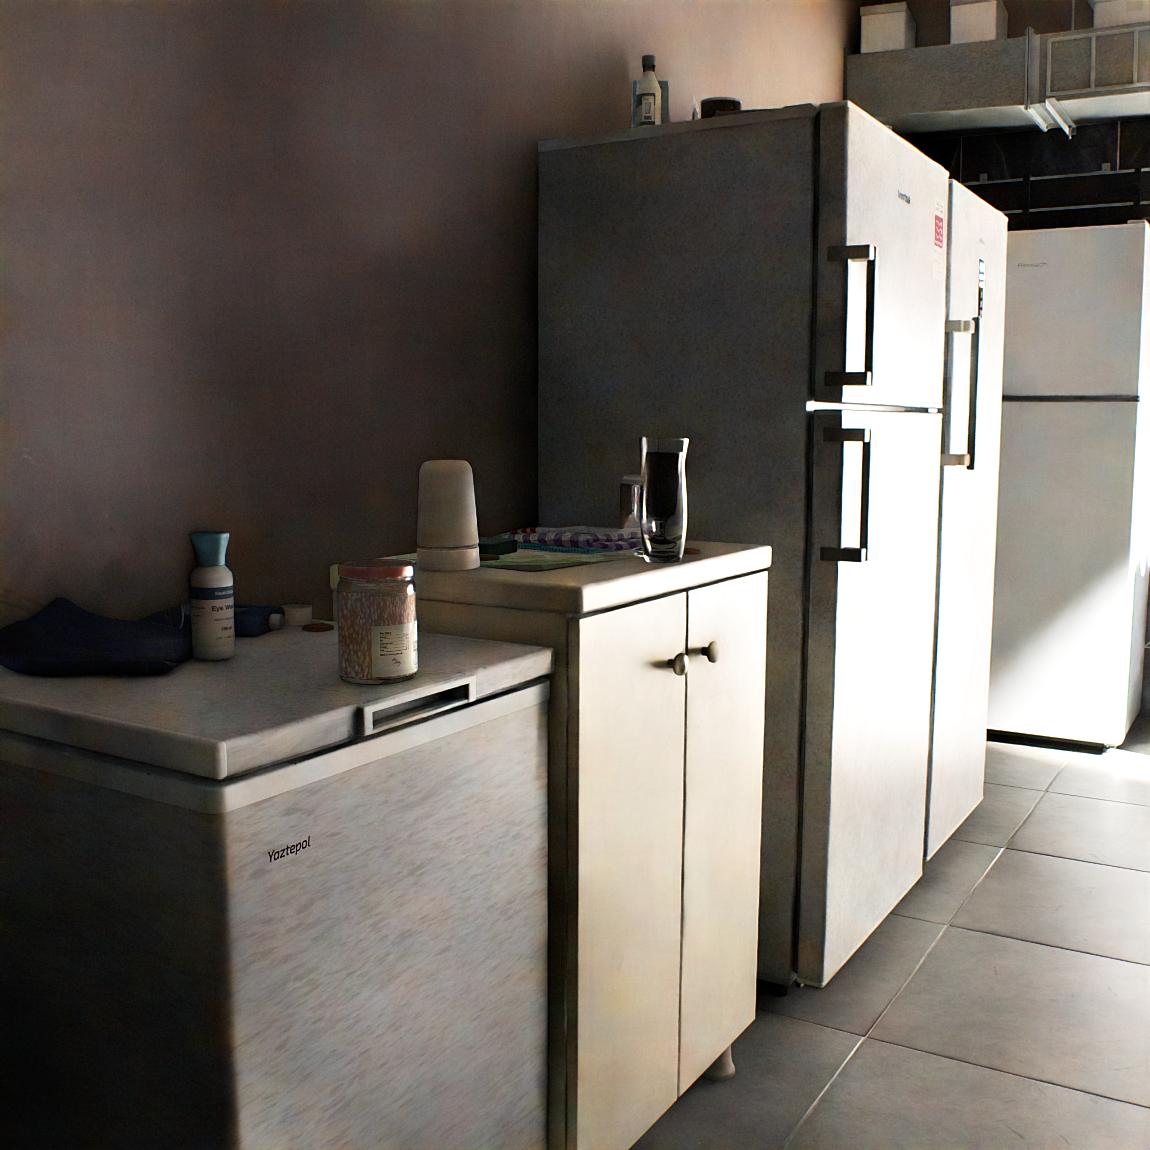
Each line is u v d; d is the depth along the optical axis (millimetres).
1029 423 4171
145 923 1129
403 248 2184
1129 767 4022
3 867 1246
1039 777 3914
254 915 1106
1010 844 3281
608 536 1866
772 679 2305
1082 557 4123
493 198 2408
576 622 1518
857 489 2283
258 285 1891
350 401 2092
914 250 2508
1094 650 4132
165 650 1458
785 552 2266
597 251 2410
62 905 1197
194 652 1420
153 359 1729
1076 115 3976
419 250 2223
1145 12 3678
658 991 1781
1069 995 2393
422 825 1316
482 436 2431
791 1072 2114
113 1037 1176
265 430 1926
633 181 2353
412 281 2212
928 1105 2003
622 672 1619
